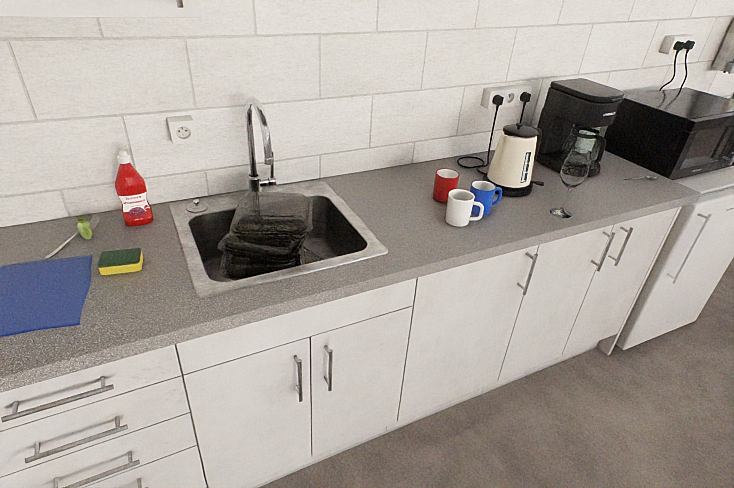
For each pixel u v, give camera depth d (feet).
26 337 3.398
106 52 4.174
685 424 6.728
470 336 5.616
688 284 7.396
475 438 6.322
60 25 3.946
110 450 4.020
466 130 6.441
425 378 5.653
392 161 6.153
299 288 4.005
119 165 4.372
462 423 6.501
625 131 6.999
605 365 7.552
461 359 5.794
